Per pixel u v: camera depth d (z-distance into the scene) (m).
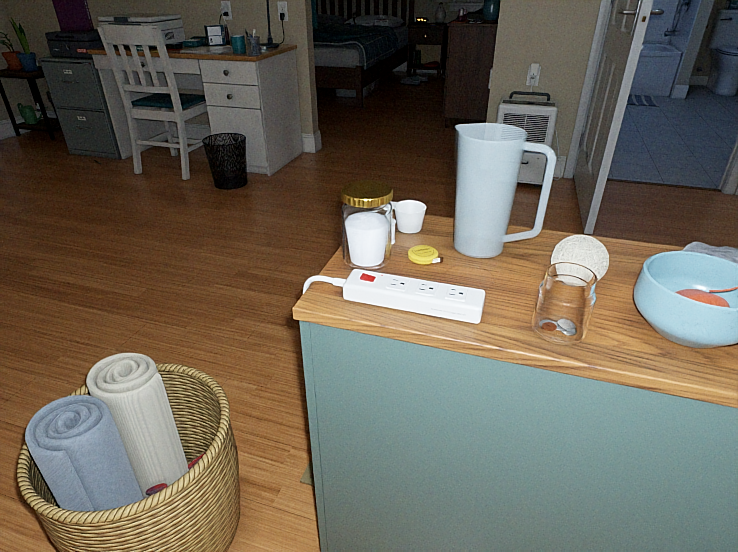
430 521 0.897
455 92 4.163
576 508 0.763
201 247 2.505
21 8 3.972
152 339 1.883
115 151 3.659
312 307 0.736
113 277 2.267
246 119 3.175
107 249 2.496
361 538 0.998
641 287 0.659
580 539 0.795
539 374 0.659
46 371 1.737
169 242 2.555
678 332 0.620
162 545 0.979
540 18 2.892
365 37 5.042
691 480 0.667
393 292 0.713
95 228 2.702
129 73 3.076
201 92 3.838
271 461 1.410
